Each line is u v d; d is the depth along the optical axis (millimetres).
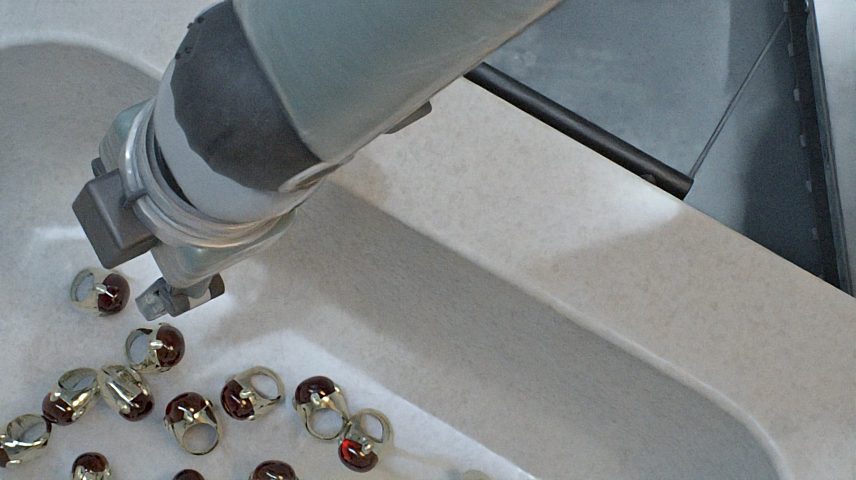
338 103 629
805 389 887
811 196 1783
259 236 782
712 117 1805
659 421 935
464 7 571
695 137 1801
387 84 615
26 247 1010
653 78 1813
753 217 1786
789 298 896
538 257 899
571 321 897
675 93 1810
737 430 894
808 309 895
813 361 890
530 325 924
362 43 600
